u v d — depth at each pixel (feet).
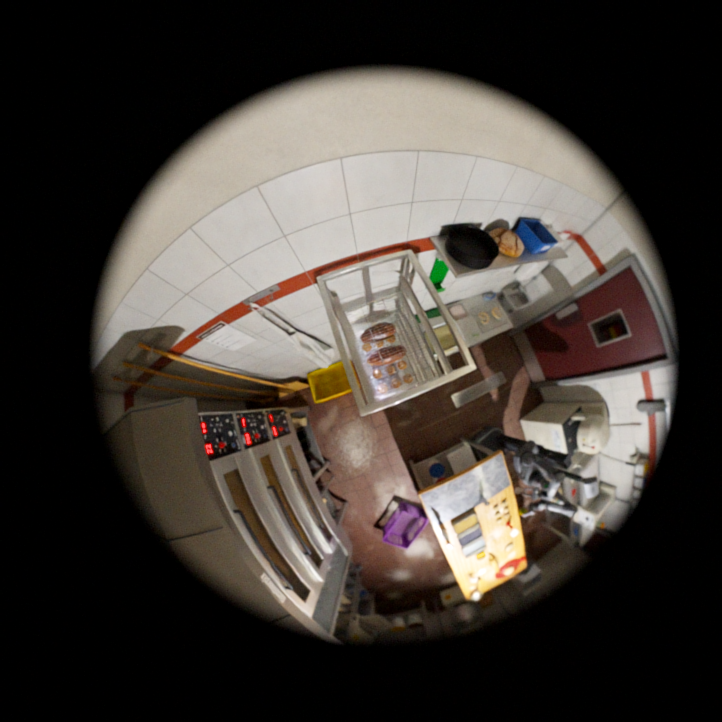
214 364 3.153
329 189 1.236
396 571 5.248
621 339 2.717
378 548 5.698
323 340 4.582
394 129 0.793
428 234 2.285
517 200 1.788
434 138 0.908
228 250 1.308
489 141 0.895
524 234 2.256
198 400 4.402
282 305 2.612
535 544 5.098
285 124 0.514
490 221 2.237
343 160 0.992
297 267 2.041
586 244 2.884
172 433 1.101
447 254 2.258
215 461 1.953
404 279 2.855
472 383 7.675
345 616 2.428
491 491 3.940
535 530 5.437
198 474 1.127
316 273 2.295
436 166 1.230
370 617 2.436
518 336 7.743
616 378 3.107
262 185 0.915
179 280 1.178
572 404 5.075
